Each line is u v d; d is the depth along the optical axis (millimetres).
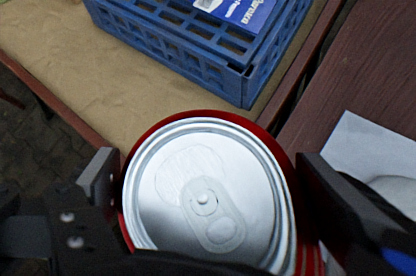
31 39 738
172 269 68
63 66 667
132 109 568
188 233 112
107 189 126
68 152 1483
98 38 675
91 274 58
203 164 120
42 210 105
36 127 1607
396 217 96
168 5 535
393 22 471
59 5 766
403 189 375
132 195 125
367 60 453
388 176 384
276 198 107
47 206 98
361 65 451
